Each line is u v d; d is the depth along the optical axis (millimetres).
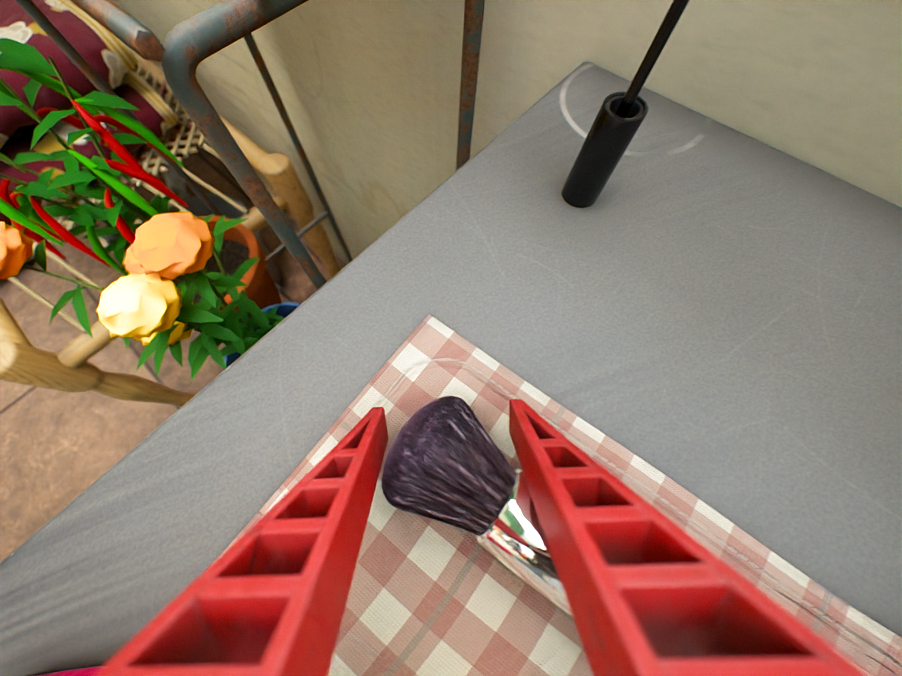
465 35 191
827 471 110
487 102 262
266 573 59
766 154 161
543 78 219
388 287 140
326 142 514
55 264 1052
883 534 103
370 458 83
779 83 150
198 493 112
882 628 92
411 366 125
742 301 133
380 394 121
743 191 153
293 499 65
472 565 102
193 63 106
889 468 110
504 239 147
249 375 127
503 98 250
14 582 104
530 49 212
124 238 320
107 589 103
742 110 164
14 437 856
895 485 108
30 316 986
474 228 150
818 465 110
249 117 679
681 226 147
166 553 106
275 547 58
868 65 130
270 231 1077
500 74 238
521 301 136
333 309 137
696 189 154
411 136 359
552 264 142
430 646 95
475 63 203
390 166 434
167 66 103
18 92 462
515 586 100
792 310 131
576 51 195
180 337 231
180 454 117
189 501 112
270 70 473
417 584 100
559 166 162
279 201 640
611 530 55
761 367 123
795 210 149
